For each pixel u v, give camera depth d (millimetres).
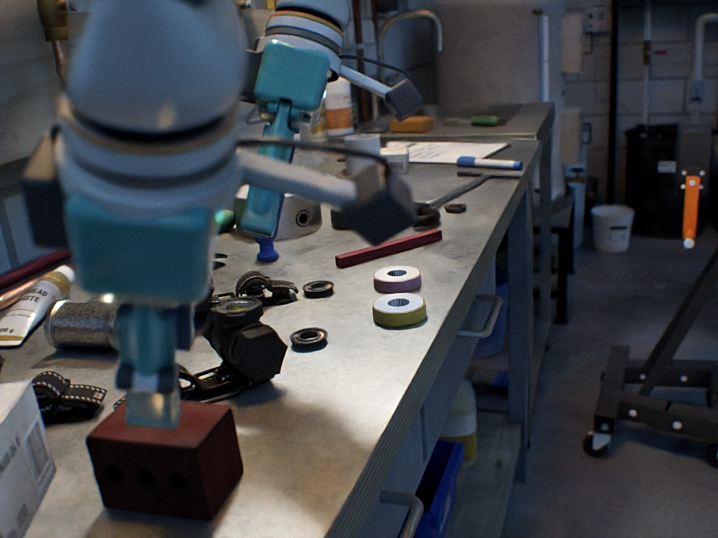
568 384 2292
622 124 3975
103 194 233
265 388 549
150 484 405
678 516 1641
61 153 243
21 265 926
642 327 2656
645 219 3656
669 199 3546
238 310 535
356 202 276
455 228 934
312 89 521
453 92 2651
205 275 262
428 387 600
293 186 269
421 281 742
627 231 3470
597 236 3526
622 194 4112
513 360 1703
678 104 3842
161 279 258
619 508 1690
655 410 1834
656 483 1767
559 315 2746
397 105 548
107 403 543
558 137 2706
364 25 2227
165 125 216
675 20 3697
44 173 250
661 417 1831
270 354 527
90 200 235
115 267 252
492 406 1964
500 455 1638
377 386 539
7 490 380
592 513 1683
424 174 1284
